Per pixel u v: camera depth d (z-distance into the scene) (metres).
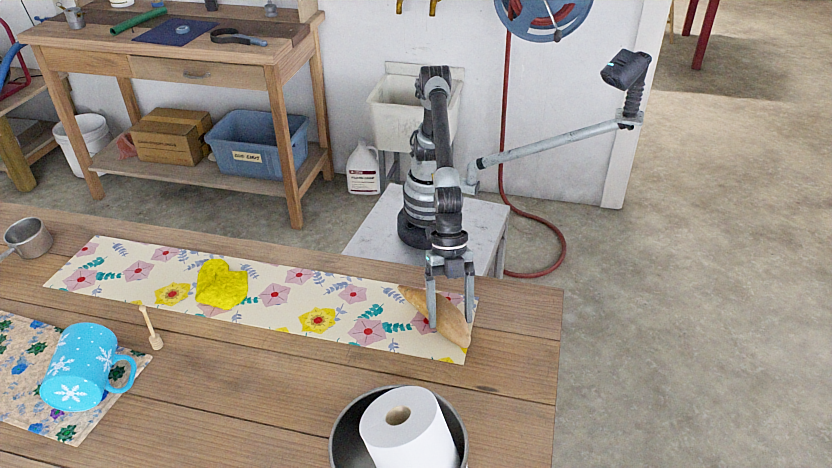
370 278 1.295
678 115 3.674
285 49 2.372
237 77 2.408
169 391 1.069
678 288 2.478
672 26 4.536
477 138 2.888
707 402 2.037
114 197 3.076
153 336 1.133
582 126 2.719
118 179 3.210
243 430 1.004
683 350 2.218
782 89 3.940
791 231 2.761
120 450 0.978
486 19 2.536
